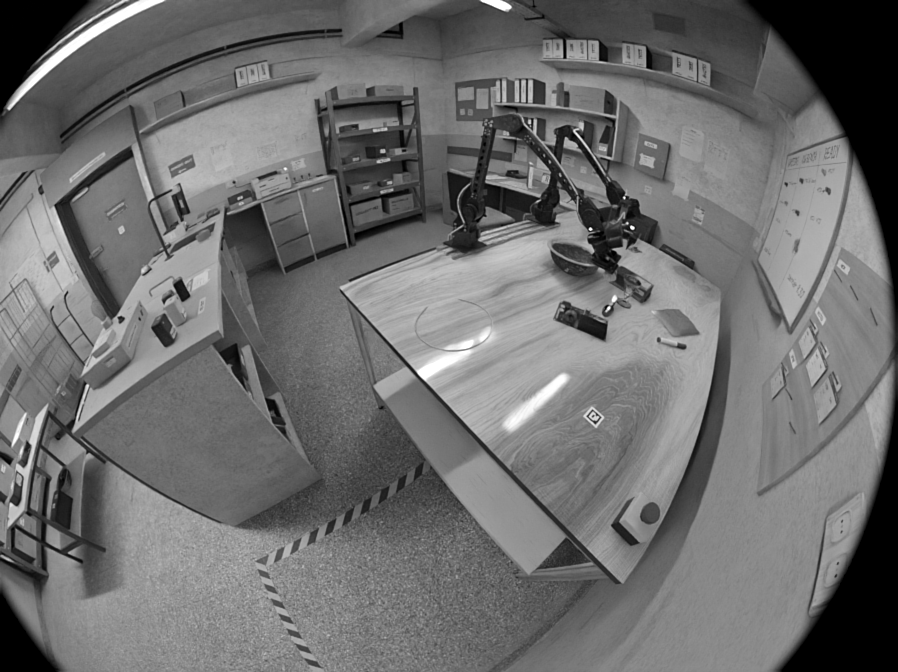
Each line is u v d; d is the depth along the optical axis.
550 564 0.866
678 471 0.397
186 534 0.933
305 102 2.037
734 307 1.025
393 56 2.094
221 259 1.376
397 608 0.800
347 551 0.982
